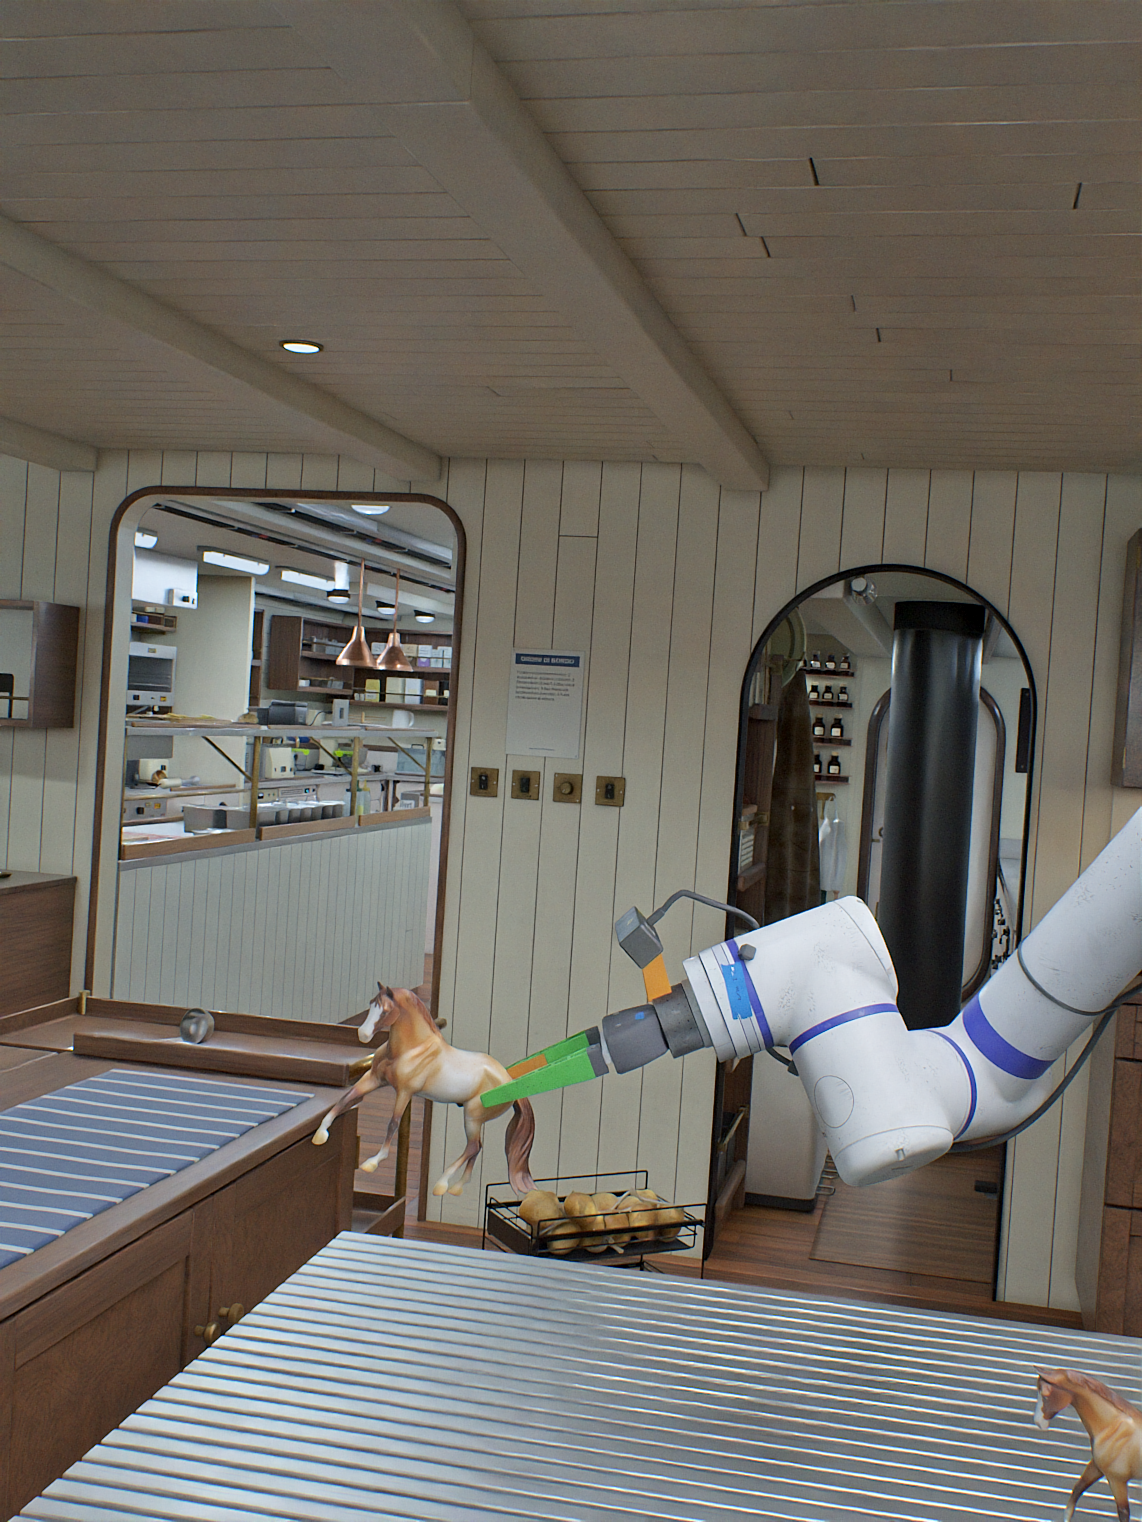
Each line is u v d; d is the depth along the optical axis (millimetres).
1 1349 1496
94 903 4778
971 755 5704
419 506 4618
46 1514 1310
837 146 1930
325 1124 1364
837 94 1772
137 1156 1955
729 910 1452
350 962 6863
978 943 7539
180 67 1812
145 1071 2401
